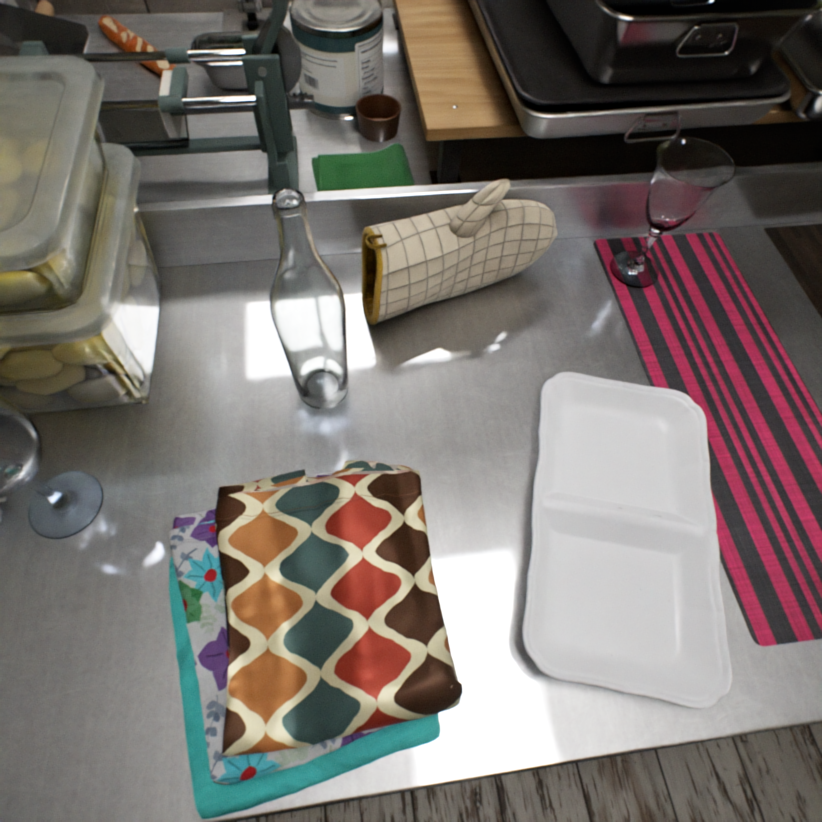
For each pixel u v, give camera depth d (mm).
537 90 744
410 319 763
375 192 744
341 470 610
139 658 540
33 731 507
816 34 918
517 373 725
